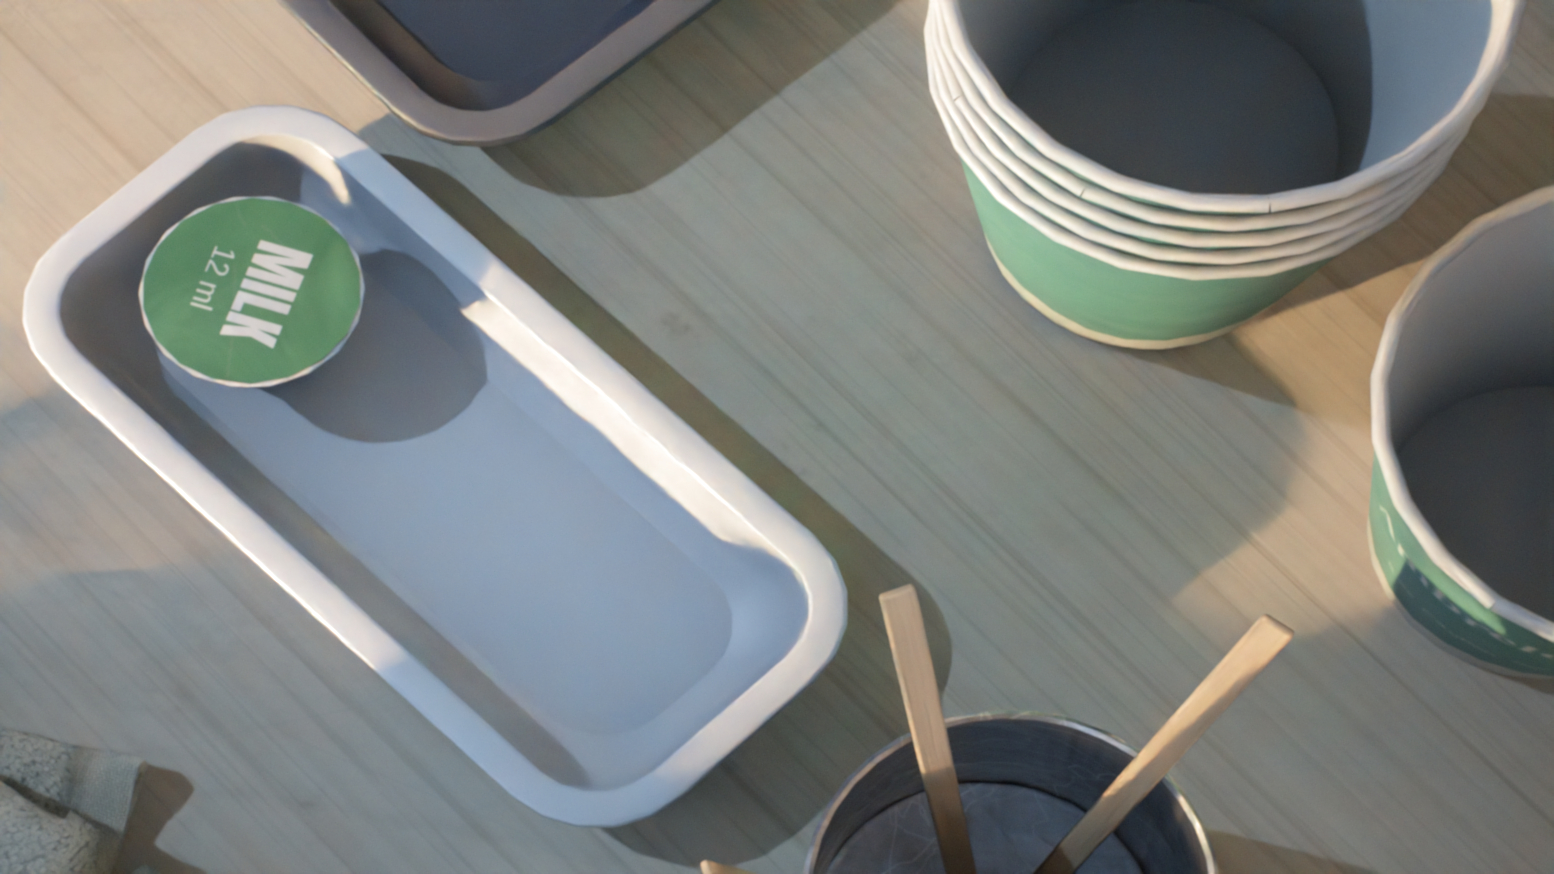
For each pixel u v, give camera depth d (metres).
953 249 0.632
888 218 0.633
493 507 0.617
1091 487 0.620
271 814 0.605
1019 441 0.622
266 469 0.618
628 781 0.598
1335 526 0.618
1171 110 0.594
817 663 0.592
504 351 0.621
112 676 0.612
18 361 0.627
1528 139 0.637
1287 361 0.626
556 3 0.642
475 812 0.605
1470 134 0.637
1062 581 0.616
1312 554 0.617
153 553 0.617
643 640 0.610
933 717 0.515
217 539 0.618
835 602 0.594
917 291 0.630
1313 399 0.624
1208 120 0.593
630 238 0.633
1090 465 0.621
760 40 0.643
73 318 0.614
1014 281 0.617
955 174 0.636
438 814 0.605
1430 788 0.606
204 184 0.621
